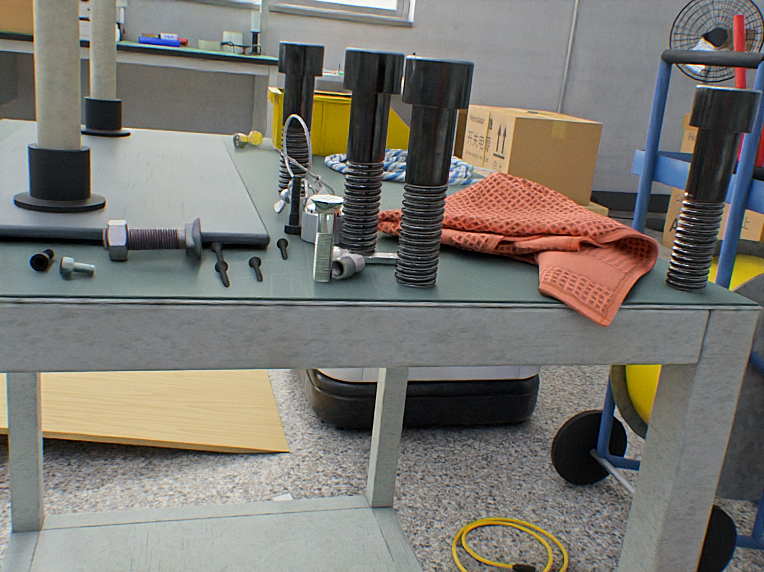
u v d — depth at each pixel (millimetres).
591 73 4982
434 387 1863
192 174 715
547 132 2540
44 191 528
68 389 1785
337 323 447
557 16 4811
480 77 4799
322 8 4541
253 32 4225
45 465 1607
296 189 573
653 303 503
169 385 1929
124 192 608
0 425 1572
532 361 490
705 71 4618
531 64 4860
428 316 461
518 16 4747
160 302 417
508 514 1601
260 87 4372
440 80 438
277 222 615
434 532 1515
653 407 572
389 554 1208
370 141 525
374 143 526
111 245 462
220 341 432
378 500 1327
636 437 2003
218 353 434
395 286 479
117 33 3649
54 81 514
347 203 542
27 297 401
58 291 409
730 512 1699
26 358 408
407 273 478
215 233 515
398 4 4647
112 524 1214
